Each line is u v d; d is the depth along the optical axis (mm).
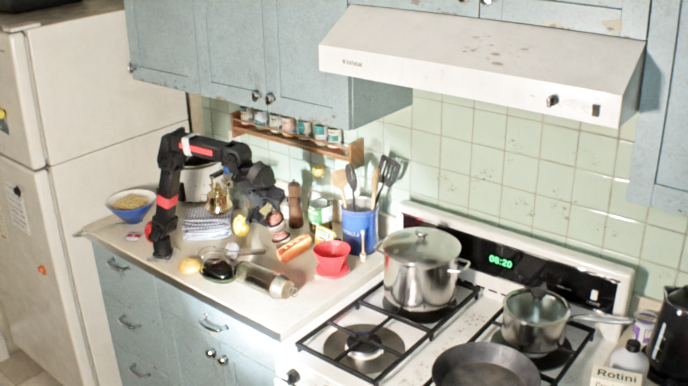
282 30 1906
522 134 1883
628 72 1261
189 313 2174
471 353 1681
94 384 2663
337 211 2426
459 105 1983
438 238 1922
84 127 2364
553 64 1344
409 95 2061
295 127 2449
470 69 1422
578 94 1288
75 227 2431
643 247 1757
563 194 1861
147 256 2228
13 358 3124
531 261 1886
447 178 2098
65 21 2204
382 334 1864
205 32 2107
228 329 2049
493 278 1991
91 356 2636
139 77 2421
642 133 1349
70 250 2435
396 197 2255
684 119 1291
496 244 1944
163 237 2147
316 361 1761
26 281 2657
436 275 1850
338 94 1842
